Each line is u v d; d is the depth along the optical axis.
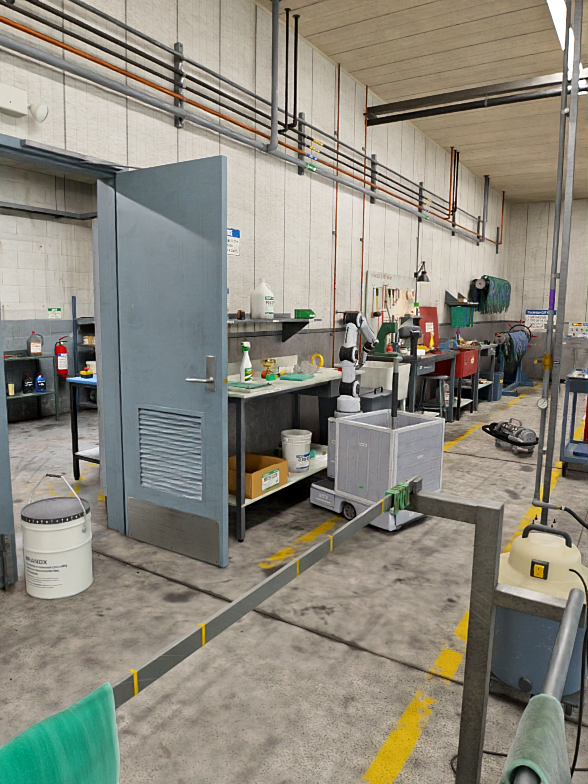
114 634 2.372
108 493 3.496
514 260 11.634
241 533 3.329
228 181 3.914
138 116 3.191
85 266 7.396
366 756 1.728
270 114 4.258
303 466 3.983
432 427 3.608
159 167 2.903
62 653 2.228
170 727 1.840
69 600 2.641
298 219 4.720
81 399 7.529
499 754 1.725
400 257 6.686
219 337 2.823
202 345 2.887
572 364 10.810
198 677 2.102
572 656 1.859
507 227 11.419
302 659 2.224
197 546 3.068
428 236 7.451
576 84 3.252
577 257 10.991
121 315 3.173
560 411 7.888
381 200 5.934
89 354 7.577
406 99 5.875
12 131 2.571
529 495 4.254
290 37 4.388
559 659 0.827
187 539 3.102
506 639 1.937
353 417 3.763
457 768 1.181
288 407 4.844
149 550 3.213
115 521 3.491
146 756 1.713
